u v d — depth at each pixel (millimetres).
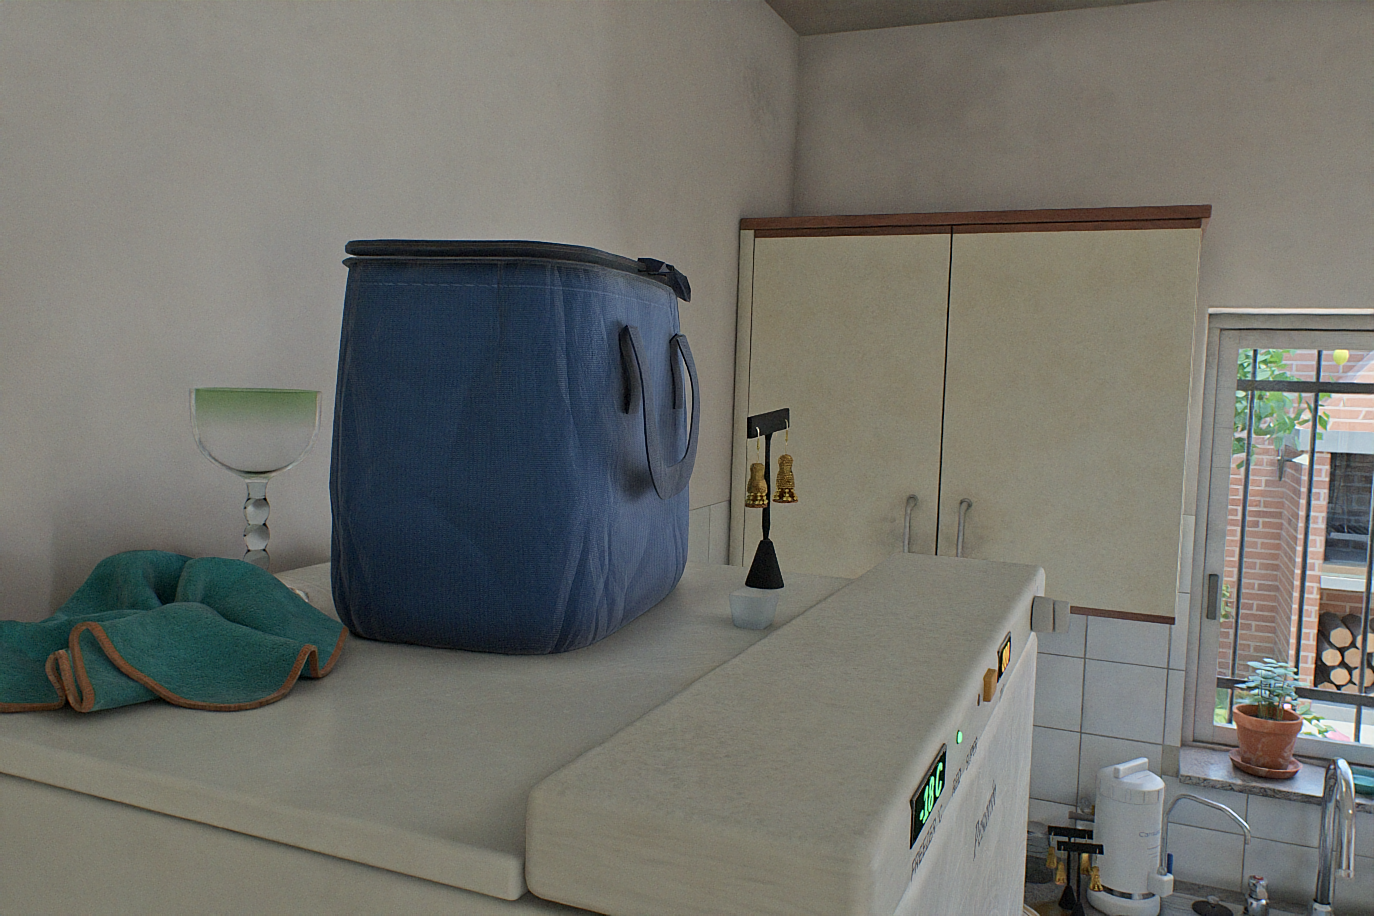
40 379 777
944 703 501
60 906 486
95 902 477
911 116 2226
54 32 773
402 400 664
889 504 1952
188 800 452
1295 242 1970
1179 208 1741
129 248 838
